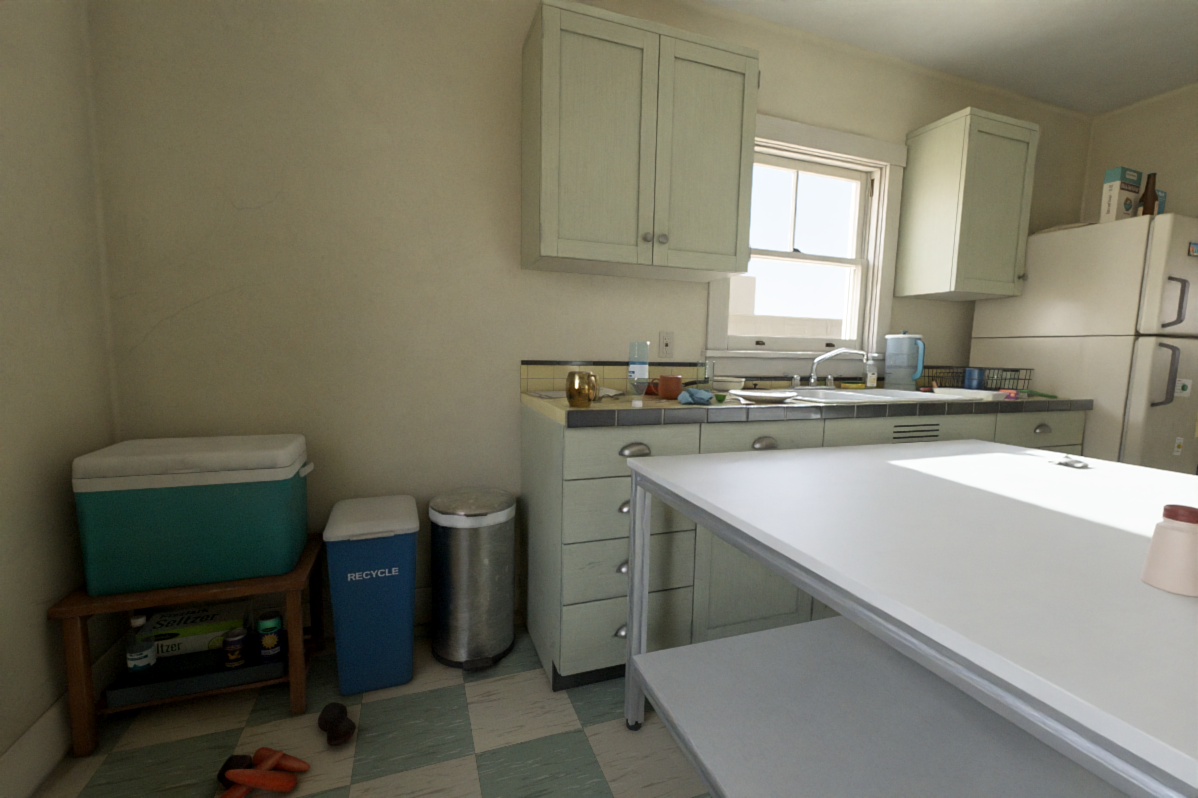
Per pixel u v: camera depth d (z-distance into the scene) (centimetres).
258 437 162.0
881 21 220.4
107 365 157.4
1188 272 212.2
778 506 99.3
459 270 190.9
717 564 169.2
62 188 138.3
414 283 186.0
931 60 248.6
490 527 170.0
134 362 160.7
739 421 162.5
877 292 260.4
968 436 203.2
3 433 116.9
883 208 256.4
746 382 238.2
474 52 184.6
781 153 237.9
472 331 194.8
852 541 81.4
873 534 84.8
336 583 151.3
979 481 122.9
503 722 148.1
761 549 89.3
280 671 150.5
